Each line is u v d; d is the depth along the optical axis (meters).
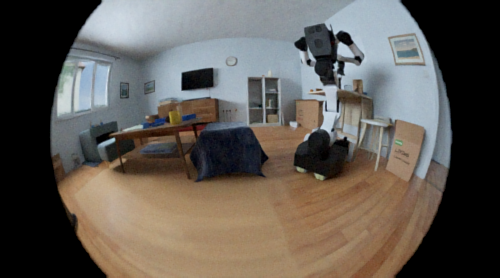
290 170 0.925
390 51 0.392
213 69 2.629
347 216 0.376
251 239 0.373
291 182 0.768
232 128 0.814
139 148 0.940
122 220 0.253
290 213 0.504
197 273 0.182
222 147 0.813
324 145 0.693
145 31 1.049
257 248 0.327
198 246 0.310
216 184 0.772
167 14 0.917
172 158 0.774
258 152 0.807
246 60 2.660
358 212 0.366
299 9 1.154
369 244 0.157
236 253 0.302
